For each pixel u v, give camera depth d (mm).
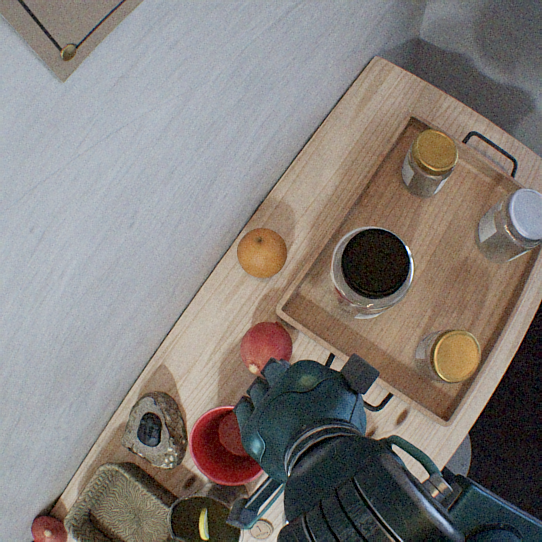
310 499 205
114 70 234
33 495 480
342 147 641
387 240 419
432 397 539
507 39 701
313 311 587
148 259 436
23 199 231
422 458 188
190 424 581
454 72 930
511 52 726
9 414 335
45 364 357
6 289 258
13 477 398
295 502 209
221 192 499
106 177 297
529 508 1114
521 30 648
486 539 445
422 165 510
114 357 497
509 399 1229
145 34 235
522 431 1194
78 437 529
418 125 604
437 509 145
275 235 568
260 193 620
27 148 210
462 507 495
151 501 553
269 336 527
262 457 293
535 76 732
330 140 647
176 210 428
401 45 805
